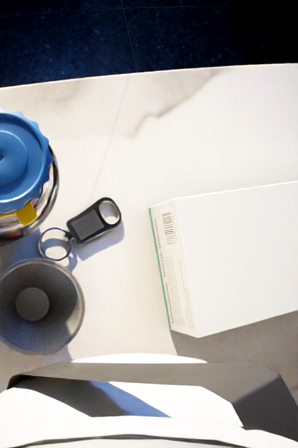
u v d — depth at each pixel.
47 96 0.462
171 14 1.594
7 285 0.410
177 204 0.423
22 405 0.079
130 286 0.474
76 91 0.473
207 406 0.075
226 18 1.667
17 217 0.272
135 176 0.485
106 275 0.467
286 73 0.560
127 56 1.527
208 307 0.425
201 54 1.618
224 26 1.661
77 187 0.465
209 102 0.521
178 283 0.442
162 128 0.500
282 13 1.459
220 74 0.529
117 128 0.483
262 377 0.053
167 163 0.498
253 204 0.448
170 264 0.453
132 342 0.470
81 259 0.461
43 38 1.440
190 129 0.510
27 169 0.238
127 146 0.485
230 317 0.431
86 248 0.463
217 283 0.429
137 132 0.490
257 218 0.449
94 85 0.479
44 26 1.444
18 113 0.239
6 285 0.408
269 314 0.445
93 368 0.077
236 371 0.054
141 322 0.475
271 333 0.522
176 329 0.464
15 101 0.452
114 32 1.519
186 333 0.442
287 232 0.459
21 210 0.271
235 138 0.527
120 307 0.469
